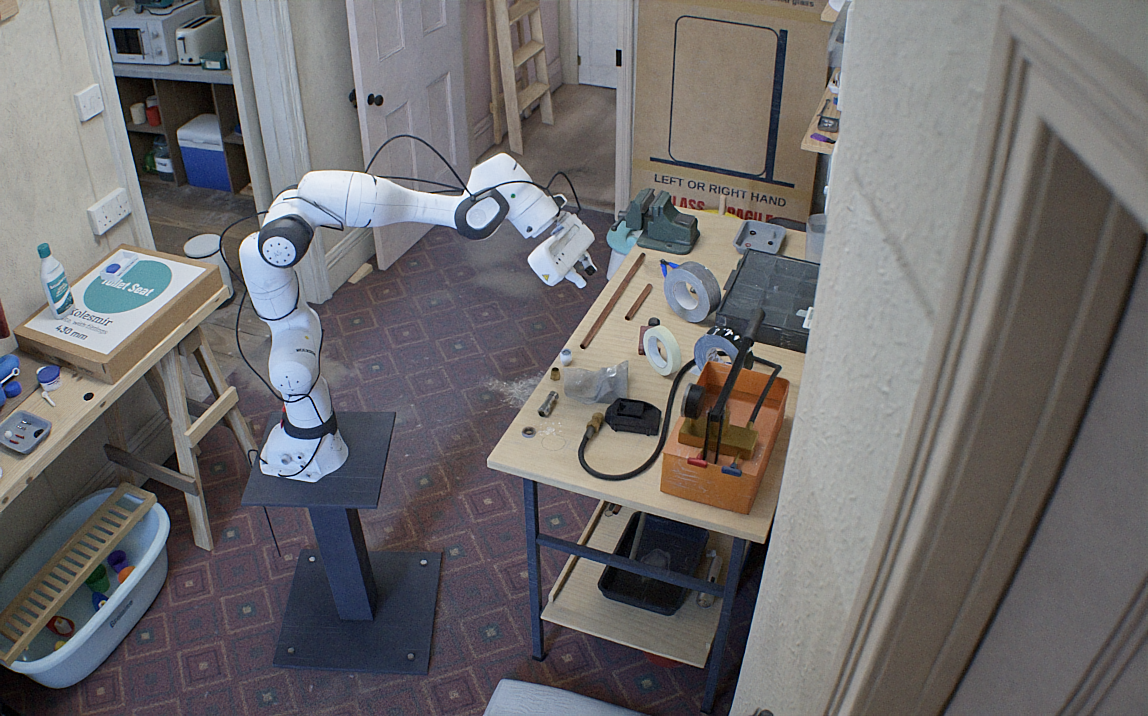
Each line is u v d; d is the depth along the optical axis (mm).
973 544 819
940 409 768
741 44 3648
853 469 1085
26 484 2079
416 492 3128
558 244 1927
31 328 2416
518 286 4069
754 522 1900
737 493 1887
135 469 2867
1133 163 455
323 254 3904
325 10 3506
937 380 762
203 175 4876
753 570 2831
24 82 2287
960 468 761
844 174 1092
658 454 2055
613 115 5477
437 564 2868
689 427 1911
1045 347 677
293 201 1903
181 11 4457
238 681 2533
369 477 2293
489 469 3207
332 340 3799
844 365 1122
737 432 1895
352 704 2483
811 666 1252
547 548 2928
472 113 4616
